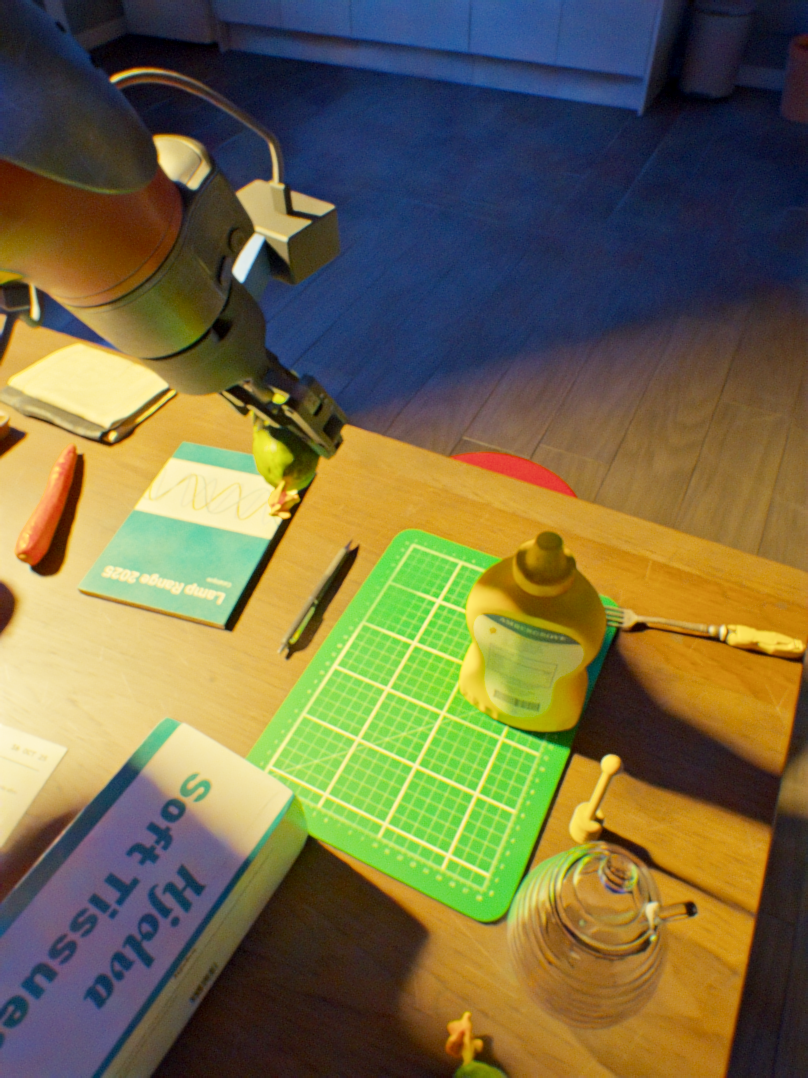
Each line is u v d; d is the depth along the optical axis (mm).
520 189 2924
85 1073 408
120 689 648
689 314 2330
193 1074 466
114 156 322
